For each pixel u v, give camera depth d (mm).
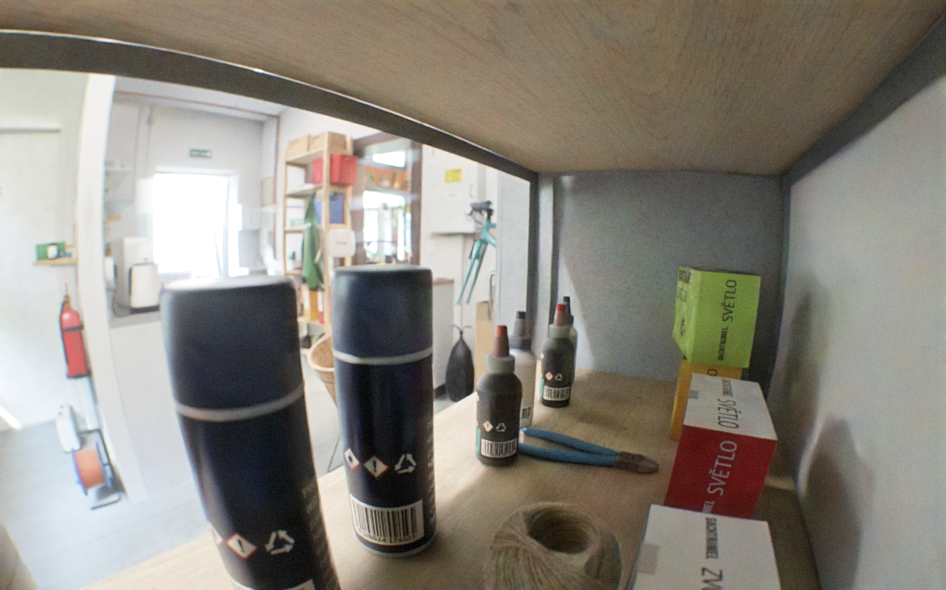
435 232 2796
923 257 124
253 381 135
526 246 737
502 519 284
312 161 3477
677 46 188
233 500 134
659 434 419
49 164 1485
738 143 354
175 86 2636
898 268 153
